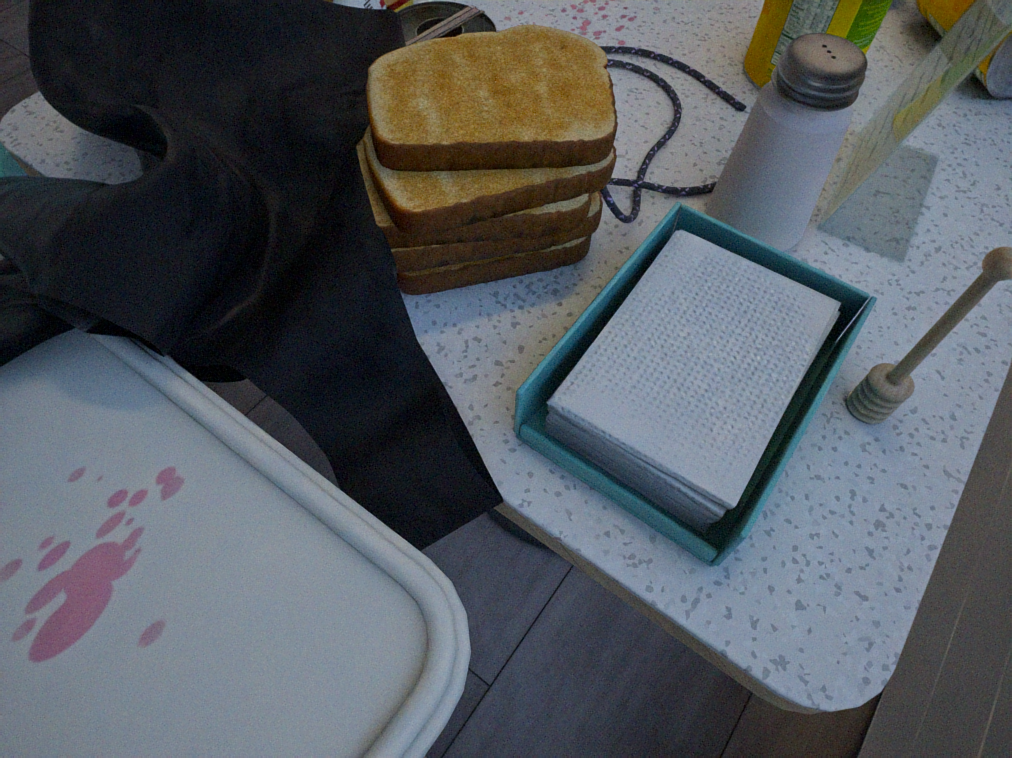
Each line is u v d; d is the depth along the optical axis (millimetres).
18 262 259
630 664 951
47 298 255
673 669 948
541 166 310
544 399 317
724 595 277
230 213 308
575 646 963
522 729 905
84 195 262
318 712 226
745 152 340
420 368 323
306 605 244
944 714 705
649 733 904
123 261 258
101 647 236
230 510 264
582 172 311
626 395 285
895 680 856
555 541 297
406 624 241
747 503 286
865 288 367
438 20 461
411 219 296
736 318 310
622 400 283
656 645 965
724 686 937
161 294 268
